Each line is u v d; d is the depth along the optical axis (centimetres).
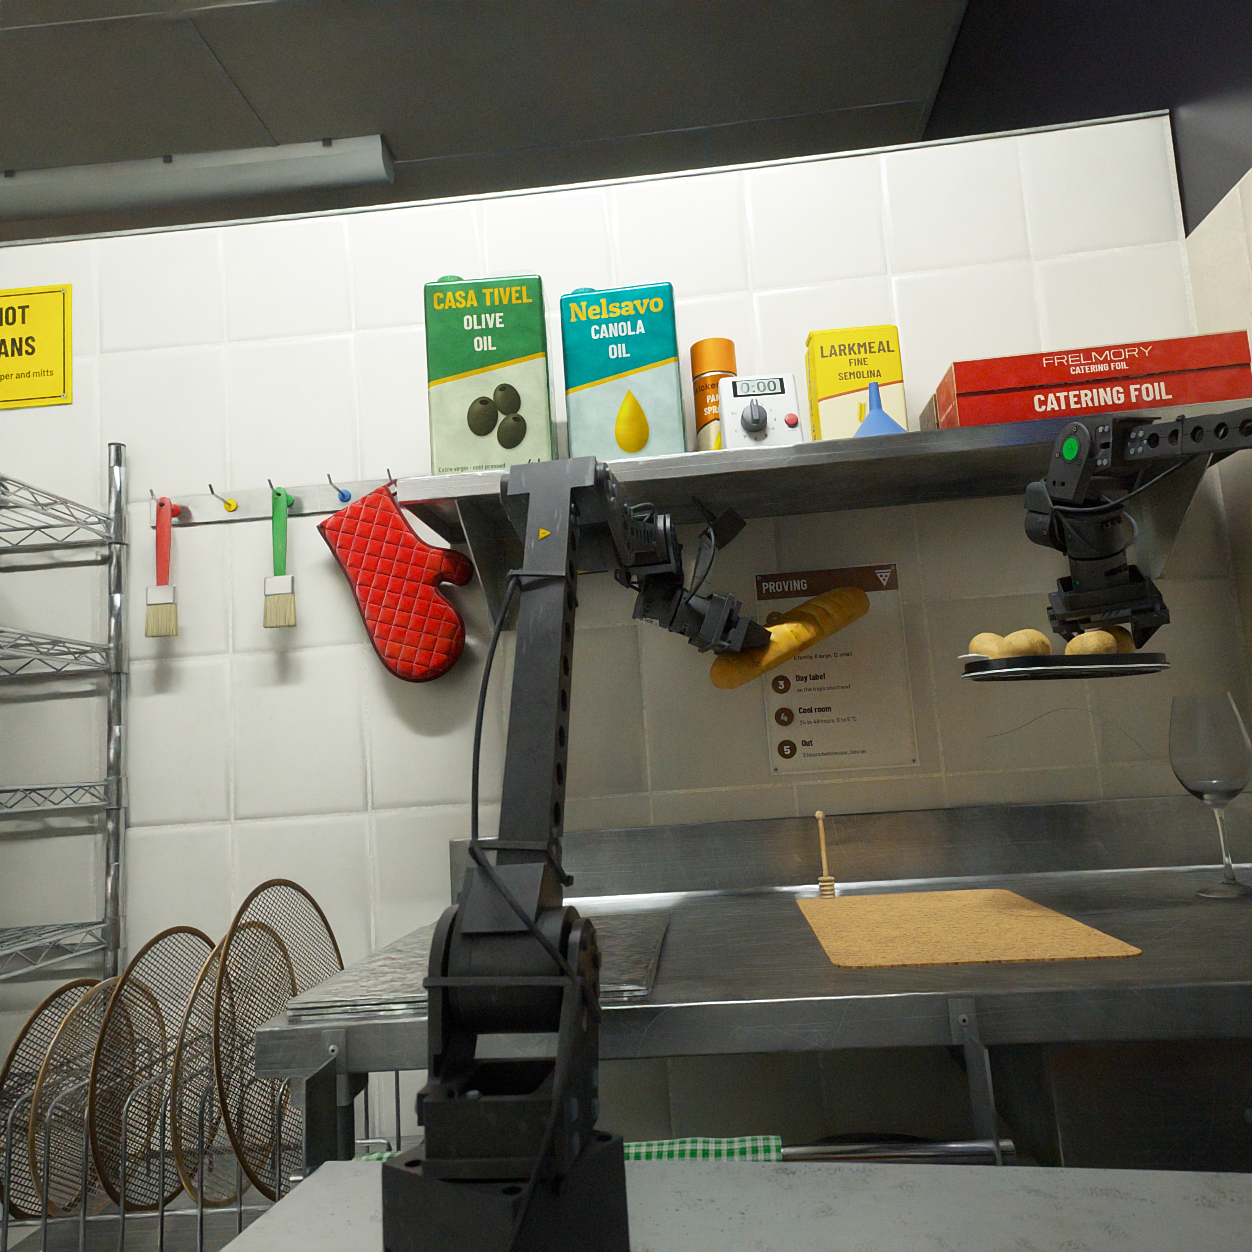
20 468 155.9
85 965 144.7
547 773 60.8
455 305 132.0
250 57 240.0
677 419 134.0
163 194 276.0
